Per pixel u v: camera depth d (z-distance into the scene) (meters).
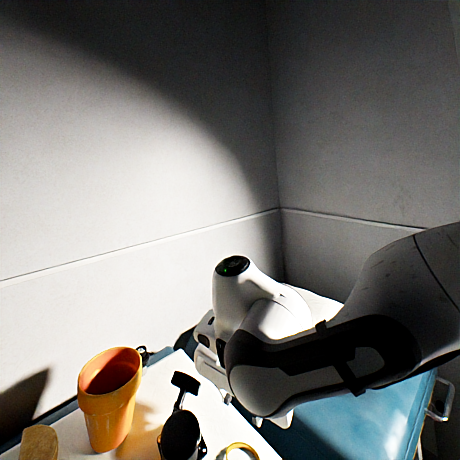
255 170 1.299
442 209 0.880
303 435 0.558
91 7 0.843
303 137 1.305
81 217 0.750
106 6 0.878
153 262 0.881
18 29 0.702
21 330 0.633
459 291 0.244
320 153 1.231
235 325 0.431
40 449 0.502
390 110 1.014
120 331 0.784
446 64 0.891
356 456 0.498
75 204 0.744
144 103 0.930
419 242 0.290
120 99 0.872
